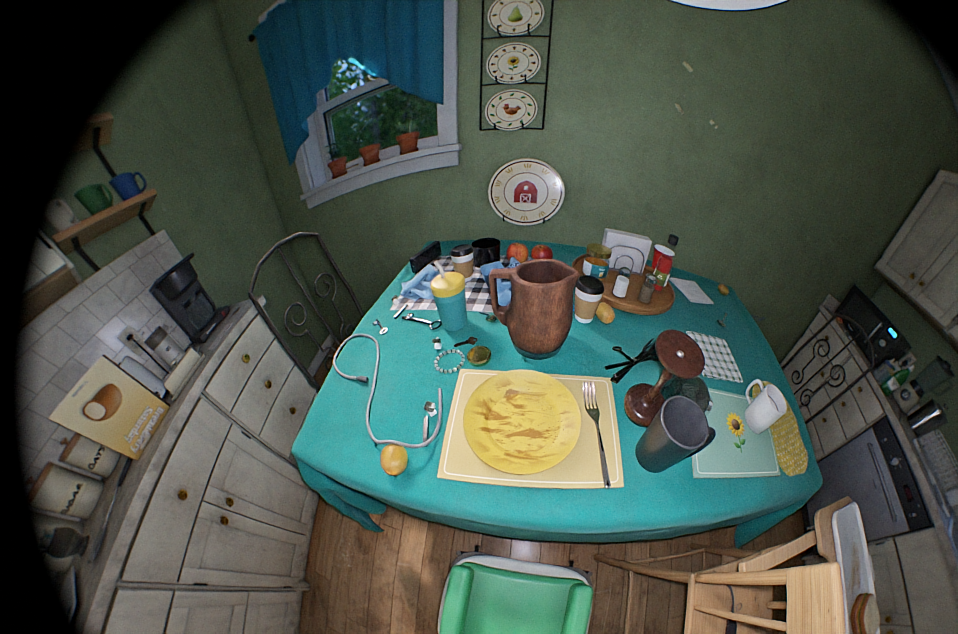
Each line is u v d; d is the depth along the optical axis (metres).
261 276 0.716
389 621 0.635
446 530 0.956
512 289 0.438
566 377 0.507
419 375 0.497
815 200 0.421
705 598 0.349
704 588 0.366
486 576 0.457
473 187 0.805
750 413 0.444
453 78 0.370
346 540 0.828
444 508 0.347
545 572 0.530
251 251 0.584
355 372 0.493
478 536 0.956
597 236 0.962
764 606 0.288
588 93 0.437
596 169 0.710
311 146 0.462
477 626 0.376
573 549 0.943
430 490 0.358
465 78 0.385
